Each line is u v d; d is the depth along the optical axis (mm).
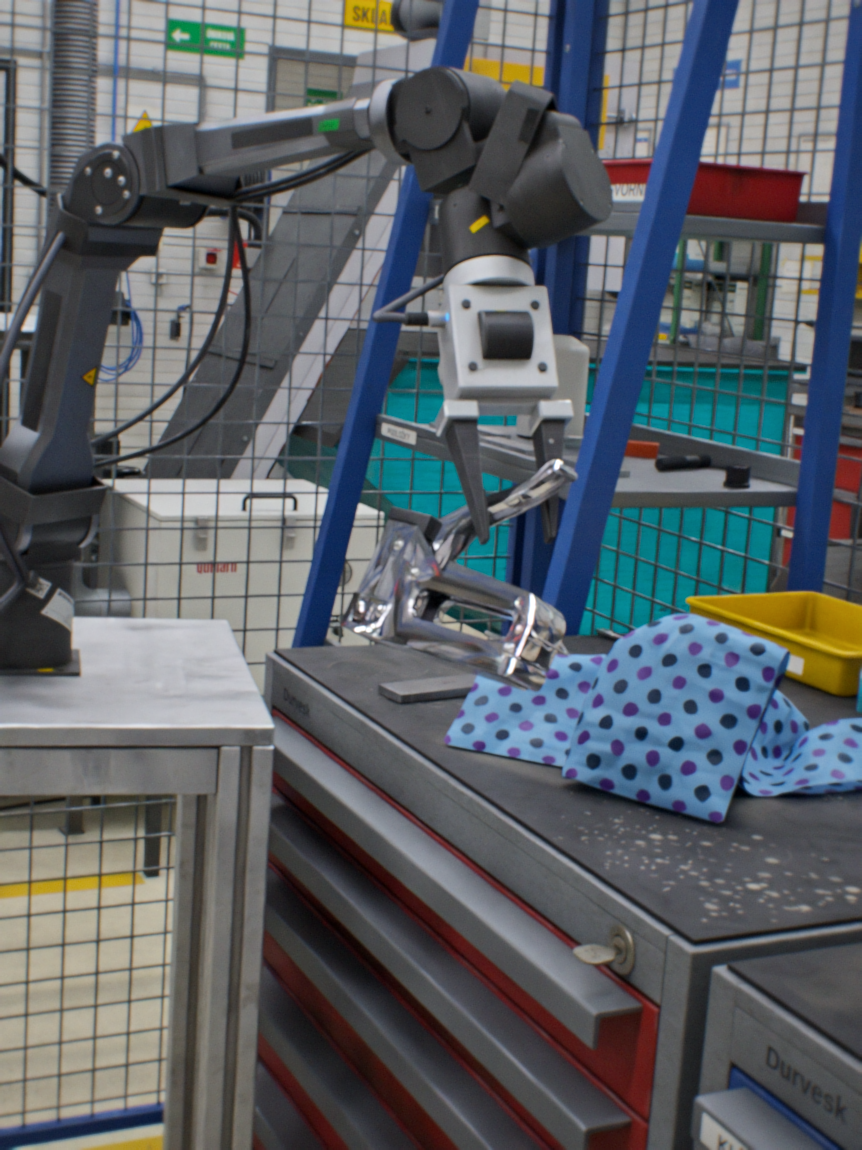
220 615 3651
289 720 1549
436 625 996
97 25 3517
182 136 1178
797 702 1528
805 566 1920
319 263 4374
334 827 1450
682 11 8538
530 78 2436
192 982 1597
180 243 8204
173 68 8029
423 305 2431
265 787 1246
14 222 7849
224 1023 1274
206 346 1338
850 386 7180
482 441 2191
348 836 1422
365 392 2330
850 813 1220
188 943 1581
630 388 1774
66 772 1214
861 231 1864
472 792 1223
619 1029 1035
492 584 977
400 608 1024
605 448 1774
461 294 1033
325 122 1111
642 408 4540
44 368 1284
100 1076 2817
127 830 3983
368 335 2335
